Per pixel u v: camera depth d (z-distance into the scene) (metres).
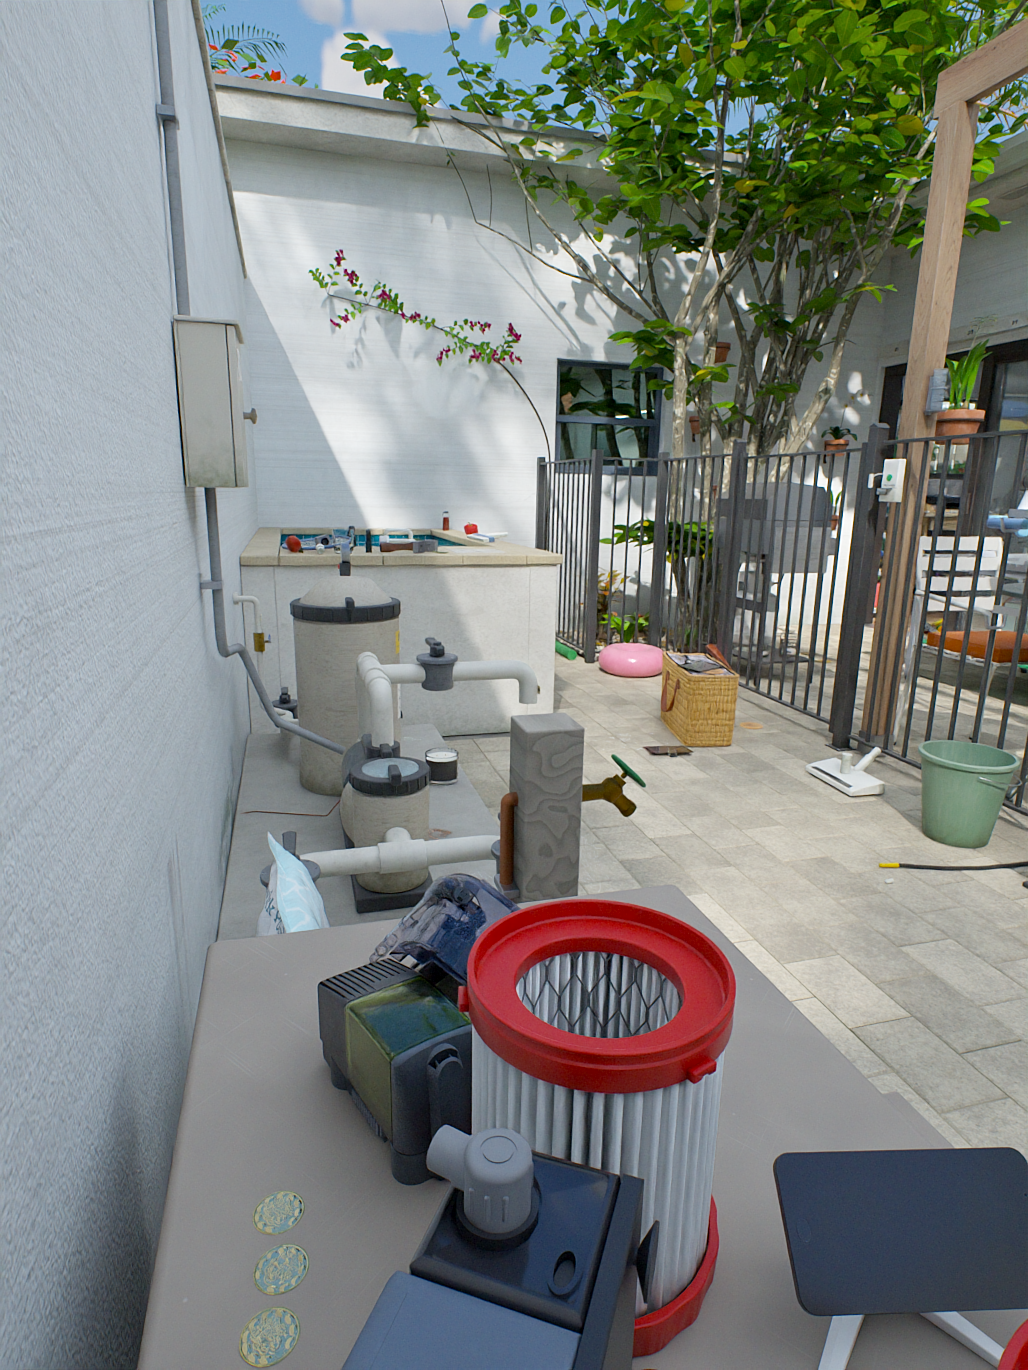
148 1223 0.834
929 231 2.790
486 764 3.021
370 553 3.157
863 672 4.783
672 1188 0.425
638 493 5.905
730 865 2.232
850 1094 0.625
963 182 2.717
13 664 0.517
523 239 5.262
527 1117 0.412
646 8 4.064
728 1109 0.607
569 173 5.083
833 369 4.862
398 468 5.386
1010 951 1.828
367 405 5.237
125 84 1.046
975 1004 1.636
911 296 5.848
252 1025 0.691
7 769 0.497
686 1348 0.436
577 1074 0.388
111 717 0.784
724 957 0.465
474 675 2.003
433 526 5.543
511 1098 0.415
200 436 1.429
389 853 1.537
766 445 5.243
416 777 1.637
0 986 0.468
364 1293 0.462
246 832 2.046
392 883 1.667
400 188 4.989
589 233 5.370
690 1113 0.412
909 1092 1.385
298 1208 0.516
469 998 0.442
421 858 1.551
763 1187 0.539
